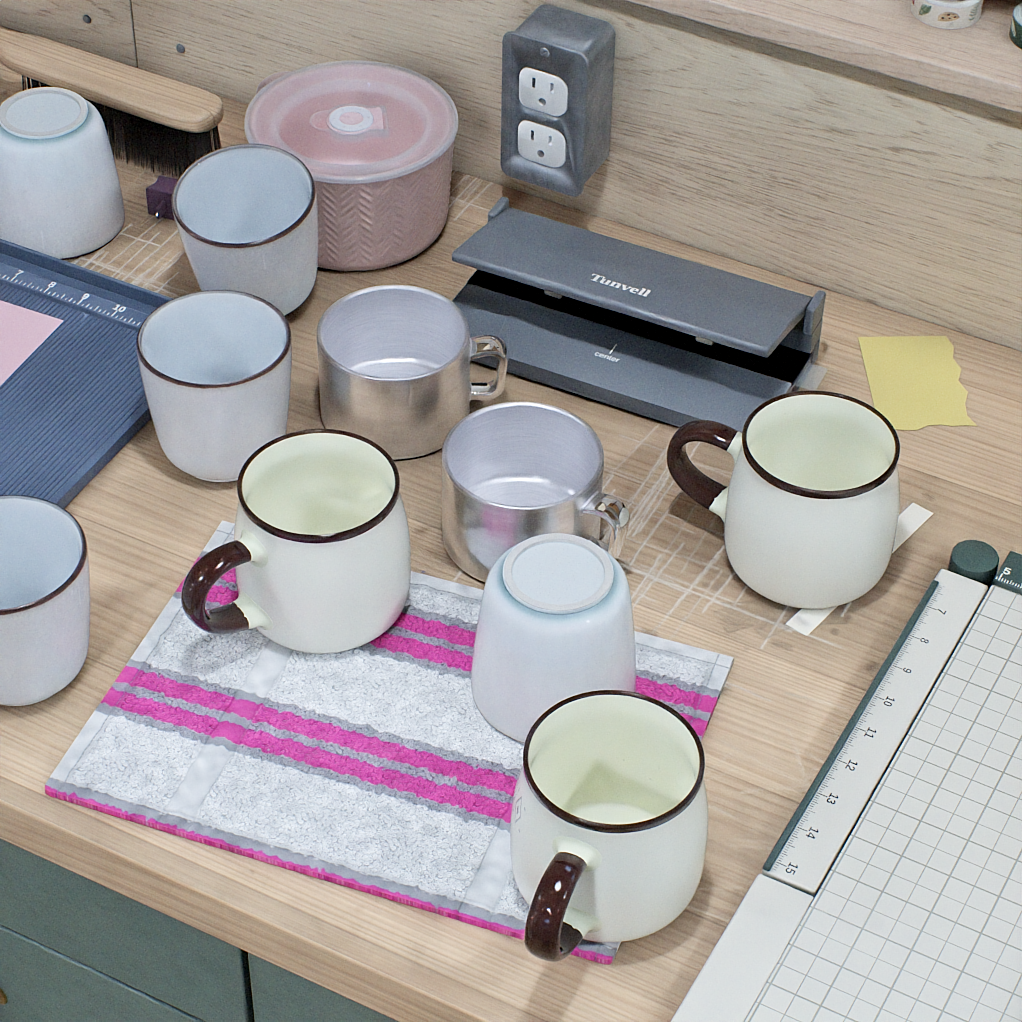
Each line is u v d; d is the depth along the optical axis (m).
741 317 1.390
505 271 1.414
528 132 1.490
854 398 1.296
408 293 1.409
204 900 1.158
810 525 1.253
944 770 1.198
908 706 1.230
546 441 1.345
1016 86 1.349
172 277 1.513
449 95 1.566
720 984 1.099
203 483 1.370
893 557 1.335
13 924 1.328
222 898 1.151
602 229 1.560
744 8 1.405
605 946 1.128
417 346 1.436
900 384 1.446
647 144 1.512
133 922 1.259
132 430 1.393
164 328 1.357
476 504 1.274
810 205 1.480
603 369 1.422
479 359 1.448
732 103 1.460
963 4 1.384
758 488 1.260
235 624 1.240
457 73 1.551
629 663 1.212
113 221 1.532
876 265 1.485
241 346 1.382
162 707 1.235
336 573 1.218
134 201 1.573
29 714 1.236
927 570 1.328
